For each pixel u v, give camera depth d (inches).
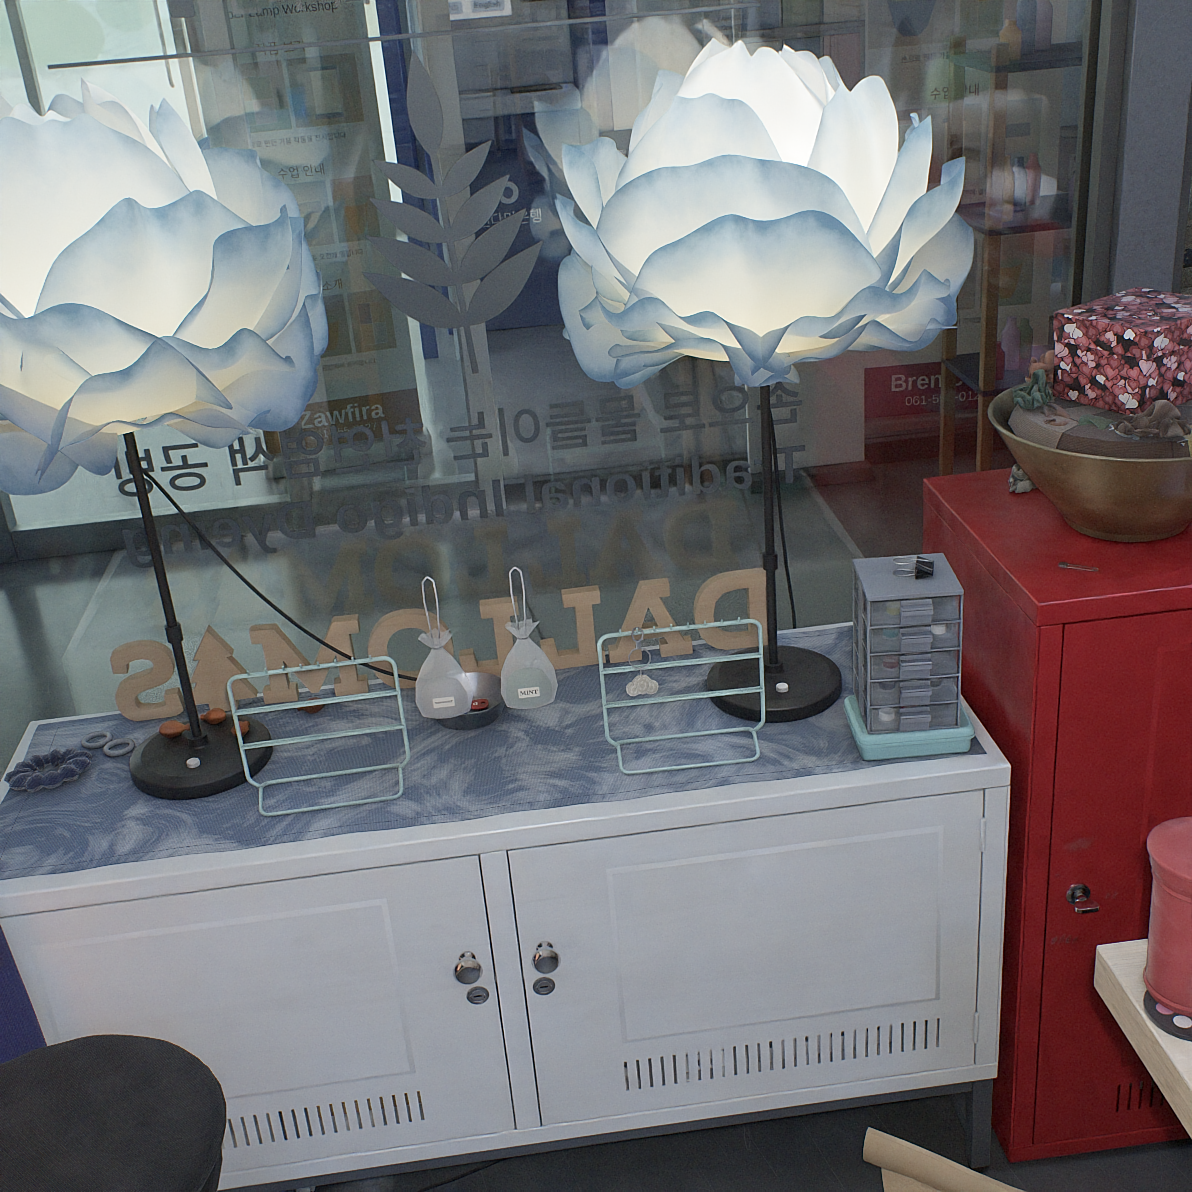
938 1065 72.09
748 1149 78.31
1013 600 64.76
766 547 69.34
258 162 61.56
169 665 73.95
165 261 55.97
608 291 61.49
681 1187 76.36
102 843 65.01
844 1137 78.56
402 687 75.90
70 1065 58.68
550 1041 68.75
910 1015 70.55
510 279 72.83
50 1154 54.06
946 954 69.22
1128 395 63.94
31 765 70.36
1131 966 46.25
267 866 62.93
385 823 64.65
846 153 57.43
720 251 56.42
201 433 60.44
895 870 66.73
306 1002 66.11
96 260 53.61
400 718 73.13
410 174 70.21
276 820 65.57
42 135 54.57
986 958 69.54
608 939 66.65
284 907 63.95
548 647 75.94
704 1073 70.63
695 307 58.53
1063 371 66.49
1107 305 66.16
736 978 68.31
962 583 71.47
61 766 69.91
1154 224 73.39
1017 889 68.78
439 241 71.67
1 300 52.86
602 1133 71.47
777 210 55.77
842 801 64.87
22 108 55.71
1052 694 63.75
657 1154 78.48
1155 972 44.24
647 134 59.82
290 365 58.48
